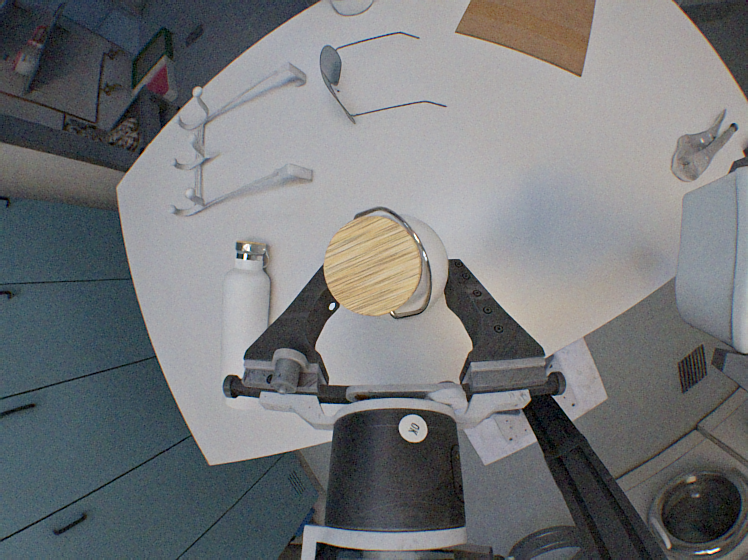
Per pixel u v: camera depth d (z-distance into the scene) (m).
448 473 0.087
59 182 0.693
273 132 0.434
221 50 1.365
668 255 0.290
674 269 0.287
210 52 1.391
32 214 0.495
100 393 0.569
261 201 0.441
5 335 0.346
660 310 0.862
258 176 0.442
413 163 0.380
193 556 0.524
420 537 0.067
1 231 0.381
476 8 0.337
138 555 0.390
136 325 0.793
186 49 1.462
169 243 0.503
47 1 1.125
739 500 0.308
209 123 0.472
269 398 0.127
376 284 0.131
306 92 0.418
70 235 0.630
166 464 0.653
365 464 0.087
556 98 0.324
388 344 0.397
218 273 0.468
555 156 0.331
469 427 0.120
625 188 0.306
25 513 0.202
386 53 0.382
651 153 0.288
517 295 0.353
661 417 0.848
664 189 0.286
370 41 0.388
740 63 0.542
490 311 0.151
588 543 0.151
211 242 0.471
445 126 0.367
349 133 0.401
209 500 0.708
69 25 0.864
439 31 0.359
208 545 0.592
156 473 0.604
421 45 0.368
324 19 0.407
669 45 0.248
